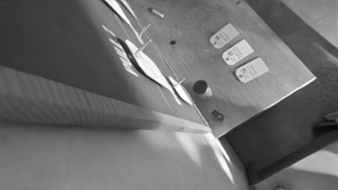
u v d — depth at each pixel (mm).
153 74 420
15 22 144
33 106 112
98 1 440
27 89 107
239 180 906
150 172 235
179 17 1263
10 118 111
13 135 117
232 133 1870
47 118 130
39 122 129
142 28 954
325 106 1674
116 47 341
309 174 919
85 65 199
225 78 1102
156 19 1314
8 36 129
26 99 104
